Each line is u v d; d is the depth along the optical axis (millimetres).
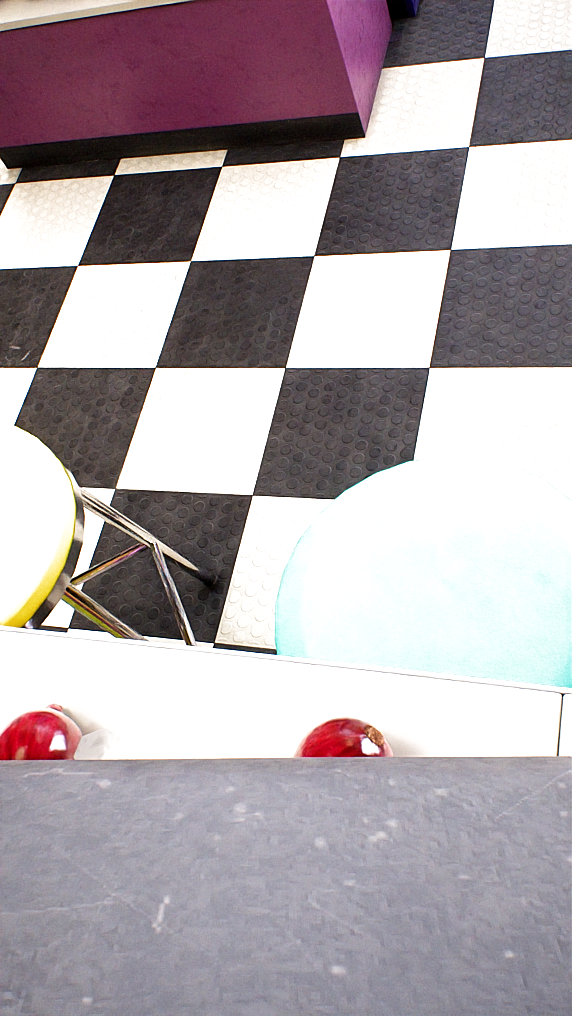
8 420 2095
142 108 2282
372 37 2238
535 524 897
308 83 2121
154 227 2275
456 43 2298
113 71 2200
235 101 2207
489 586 878
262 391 1934
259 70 2116
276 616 939
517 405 1748
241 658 624
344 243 2073
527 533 895
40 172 2511
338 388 1883
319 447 1826
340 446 1814
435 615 879
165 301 2141
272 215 2181
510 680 831
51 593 1067
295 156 2258
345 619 903
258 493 1813
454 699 571
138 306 2157
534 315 1837
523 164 2039
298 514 1765
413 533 927
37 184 2489
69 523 1092
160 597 1760
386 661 871
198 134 2316
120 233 2299
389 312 1942
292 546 1735
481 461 957
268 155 2287
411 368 1857
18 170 2543
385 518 945
